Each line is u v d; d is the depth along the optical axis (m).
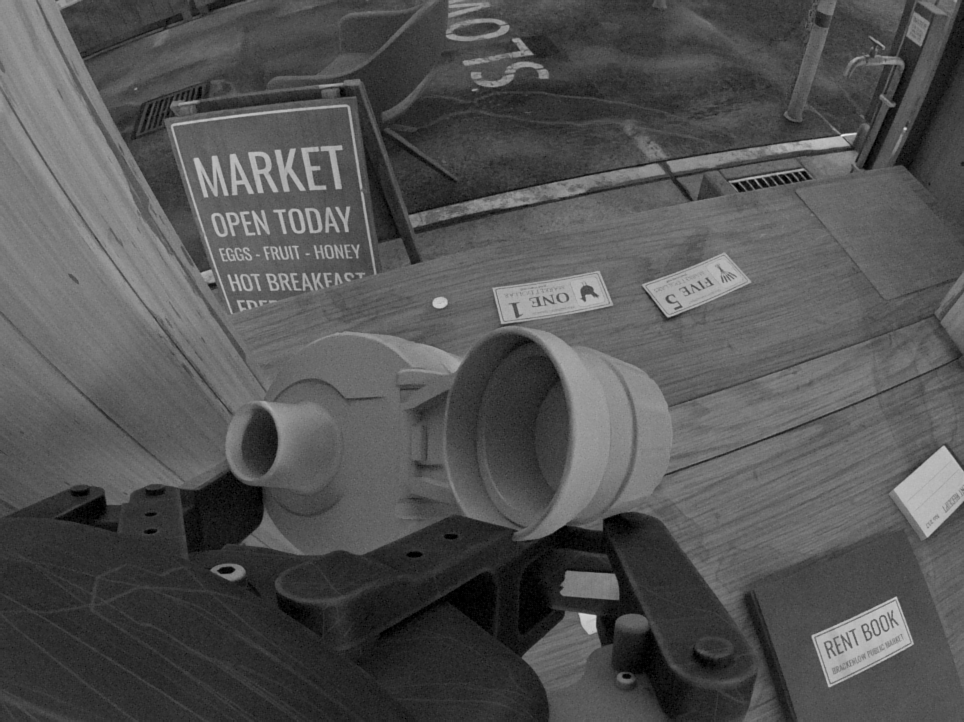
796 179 2.051
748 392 0.695
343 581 0.070
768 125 2.531
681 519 0.613
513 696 0.060
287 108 1.251
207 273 2.182
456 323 0.787
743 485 0.628
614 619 0.107
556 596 0.111
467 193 2.322
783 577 0.562
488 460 0.118
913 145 1.058
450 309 0.801
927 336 0.720
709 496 0.625
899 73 1.491
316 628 0.065
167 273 0.284
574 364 0.094
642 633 0.071
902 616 0.495
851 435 0.648
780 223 0.863
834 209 0.876
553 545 0.110
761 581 0.563
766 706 0.488
